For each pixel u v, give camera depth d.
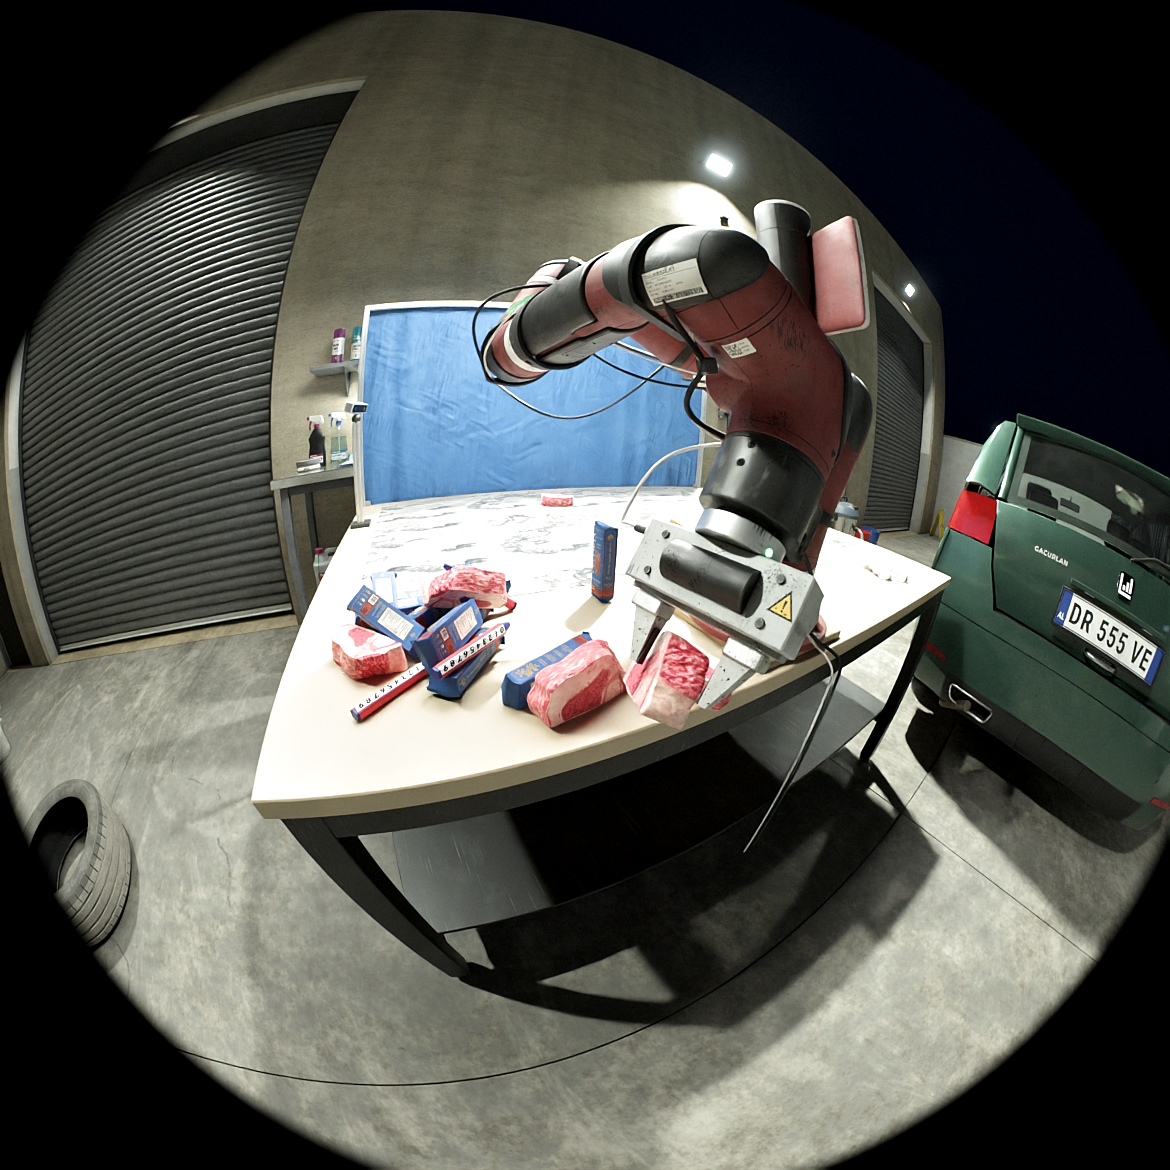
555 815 0.753
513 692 0.346
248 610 1.766
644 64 0.892
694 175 1.730
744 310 0.178
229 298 0.991
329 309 1.300
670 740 0.386
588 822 0.740
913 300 3.661
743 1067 0.253
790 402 0.220
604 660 0.352
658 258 0.175
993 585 0.797
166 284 0.592
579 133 1.281
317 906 0.536
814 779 1.083
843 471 0.388
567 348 0.322
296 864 0.625
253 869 0.537
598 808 0.779
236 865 0.515
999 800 0.720
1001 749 0.954
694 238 0.158
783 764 0.887
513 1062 0.292
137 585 1.191
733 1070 0.251
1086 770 0.326
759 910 0.670
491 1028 0.370
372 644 0.381
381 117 0.676
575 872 0.618
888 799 0.929
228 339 1.123
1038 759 0.556
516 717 0.346
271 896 0.493
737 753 0.940
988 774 0.862
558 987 0.498
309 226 0.964
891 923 0.505
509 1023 0.391
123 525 1.024
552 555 0.779
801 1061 0.222
